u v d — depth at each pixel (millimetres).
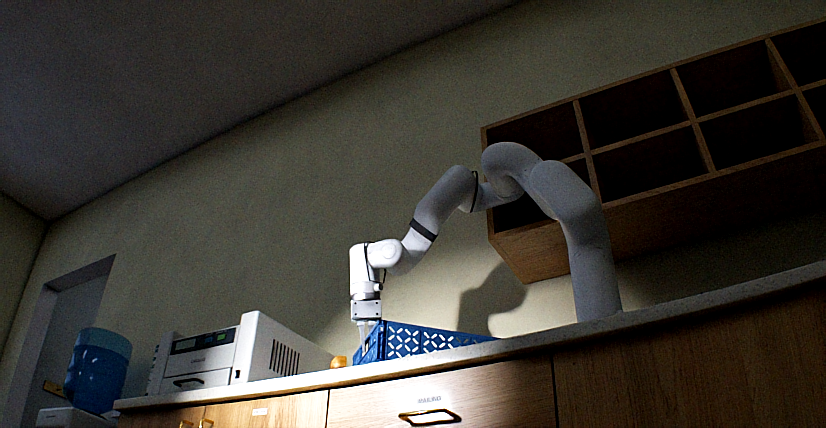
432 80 2471
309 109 2867
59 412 2048
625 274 1556
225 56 2766
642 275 1527
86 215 3744
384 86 2633
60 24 2561
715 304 875
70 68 2810
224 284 2480
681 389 860
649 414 867
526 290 1700
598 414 913
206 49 2728
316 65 2810
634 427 869
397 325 1308
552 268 1627
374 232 2163
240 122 3160
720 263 1419
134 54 2746
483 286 1787
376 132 2479
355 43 2690
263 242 2488
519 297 1700
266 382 1304
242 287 2403
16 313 3639
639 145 1445
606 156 1489
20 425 3413
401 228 2102
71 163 3486
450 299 1826
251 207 2678
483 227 1909
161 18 2564
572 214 1151
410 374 1147
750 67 1454
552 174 1221
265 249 2455
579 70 2052
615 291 1112
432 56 2566
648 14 2016
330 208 2370
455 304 1806
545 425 952
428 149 2250
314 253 2276
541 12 2340
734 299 860
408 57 2659
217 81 2906
